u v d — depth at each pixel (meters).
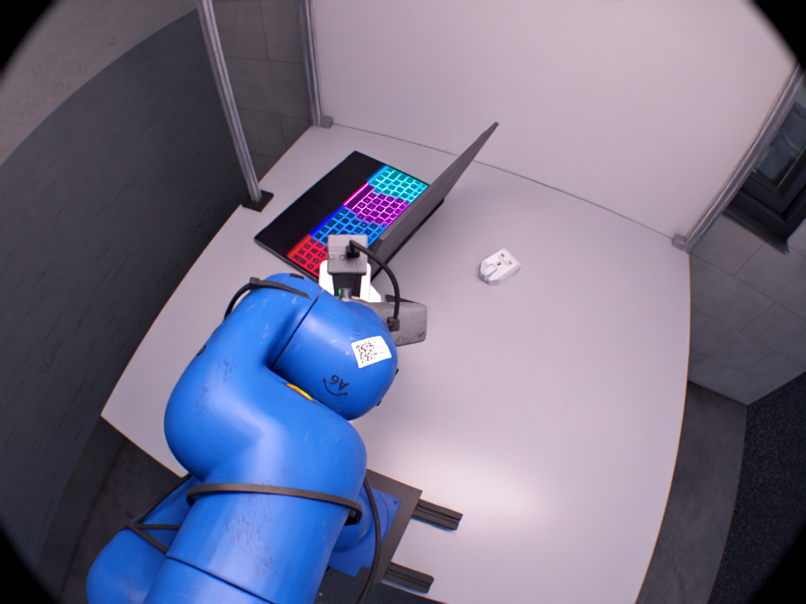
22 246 0.786
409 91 0.937
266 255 0.878
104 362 1.277
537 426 0.705
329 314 0.281
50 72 0.641
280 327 0.253
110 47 0.791
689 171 0.767
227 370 0.207
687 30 0.508
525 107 0.850
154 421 0.680
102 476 1.357
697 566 1.218
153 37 0.921
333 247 0.374
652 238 0.944
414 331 0.422
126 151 1.064
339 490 0.203
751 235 0.948
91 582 0.166
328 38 0.869
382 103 0.999
